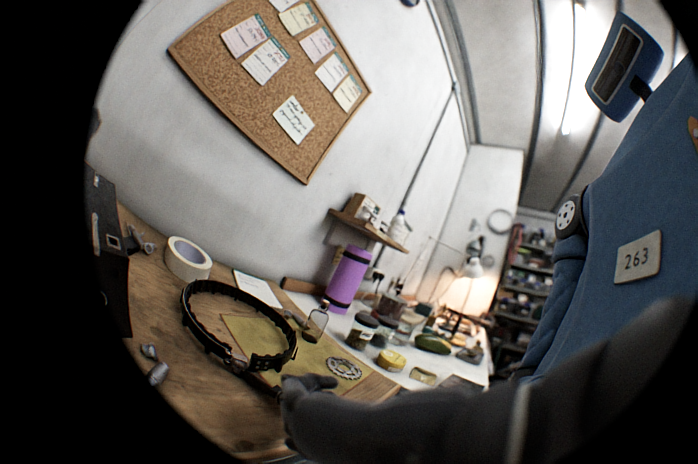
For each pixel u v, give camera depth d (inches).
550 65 39.44
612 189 5.70
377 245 38.28
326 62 20.25
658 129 2.44
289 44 15.44
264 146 16.50
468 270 47.70
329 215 26.66
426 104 45.53
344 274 23.63
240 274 13.93
